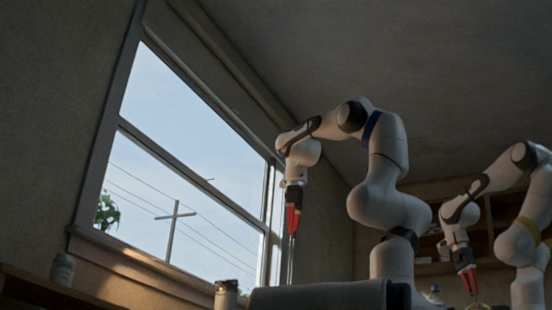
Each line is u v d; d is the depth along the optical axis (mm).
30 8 1493
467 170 3879
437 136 3458
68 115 1602
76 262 1536
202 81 2329
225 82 2545
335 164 3967
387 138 1320
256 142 3020
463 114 3181
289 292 1057
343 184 4172
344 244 3965
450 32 2508
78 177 1605
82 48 1699
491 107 3075
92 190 1633
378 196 1208
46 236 1444
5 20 1395
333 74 2936
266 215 2992
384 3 2379
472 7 2325
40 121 1488
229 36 2702
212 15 2560
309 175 3497
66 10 1644
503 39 2499
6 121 1367
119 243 1808
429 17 2429
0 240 1289
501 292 3408
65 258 1277
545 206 1459
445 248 1903
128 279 1741
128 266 1735
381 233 4100
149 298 1824
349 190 4300
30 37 1484
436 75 2847
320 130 1642
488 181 1709
